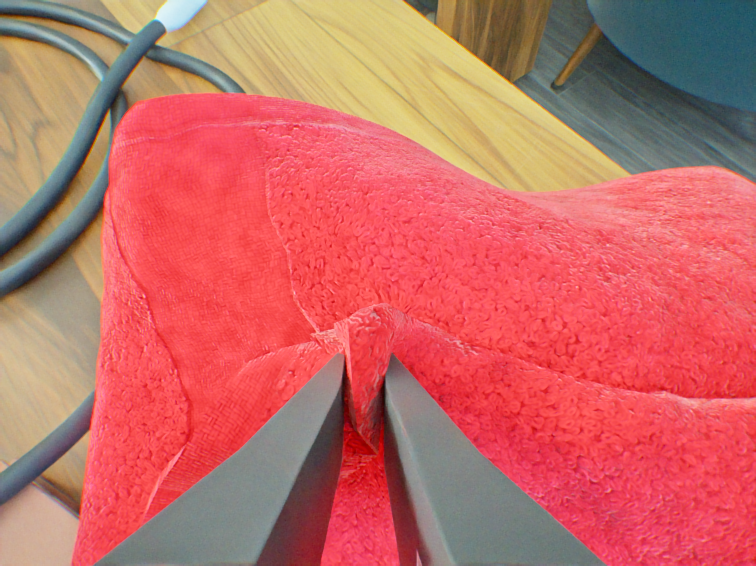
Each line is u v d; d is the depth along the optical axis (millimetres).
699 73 981
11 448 166
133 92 238
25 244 201
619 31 1058
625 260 124
